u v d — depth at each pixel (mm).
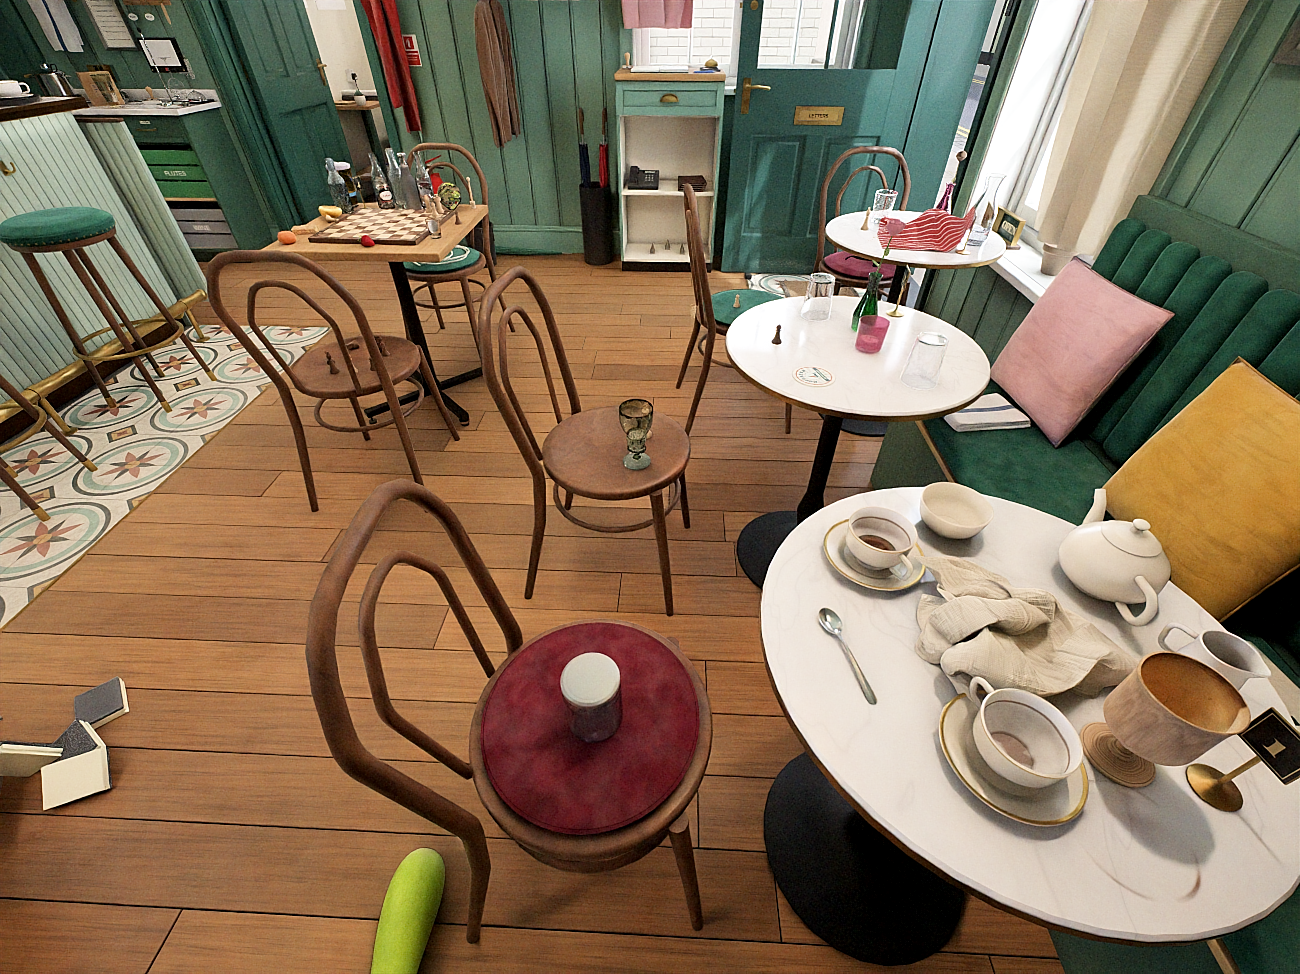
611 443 1515
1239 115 1265
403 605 1657
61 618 1622
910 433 1756
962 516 859
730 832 1201
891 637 708
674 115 3149
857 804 567
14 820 1218
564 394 2565
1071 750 550
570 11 3192
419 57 3357
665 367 2760
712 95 3071
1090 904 497
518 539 1864
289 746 1341
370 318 3193
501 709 911
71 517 1943
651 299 3404
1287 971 675
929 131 3192
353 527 648
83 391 2581
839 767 587
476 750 883
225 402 2511
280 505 1991
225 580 1731
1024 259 2118
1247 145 1237
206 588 1707
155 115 3290
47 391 2230
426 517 1944
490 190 3818
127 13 3287
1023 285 1938
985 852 528
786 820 1199
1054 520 871
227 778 1285
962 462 1434
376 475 2120
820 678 665
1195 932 482
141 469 2146
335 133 4459
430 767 1304
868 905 1078
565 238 3982
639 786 819
